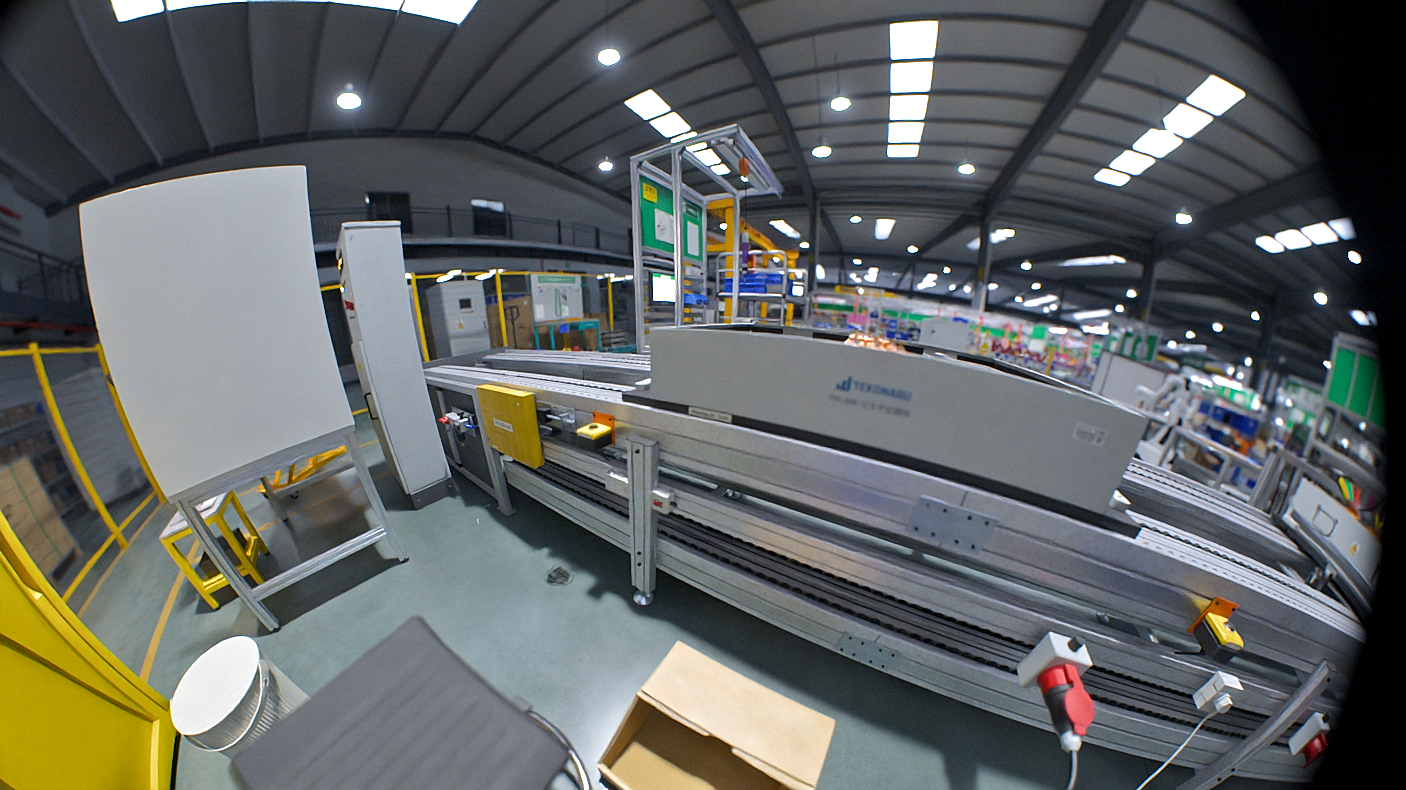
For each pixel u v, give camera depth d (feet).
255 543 3.581
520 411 3.641
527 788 0.776
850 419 1.649
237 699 1.123
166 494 1.527
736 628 3.123
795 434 1.925
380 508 3.691
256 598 2.431
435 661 1.199
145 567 2.805
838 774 1.601
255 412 2.222
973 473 1.223
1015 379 0.944
